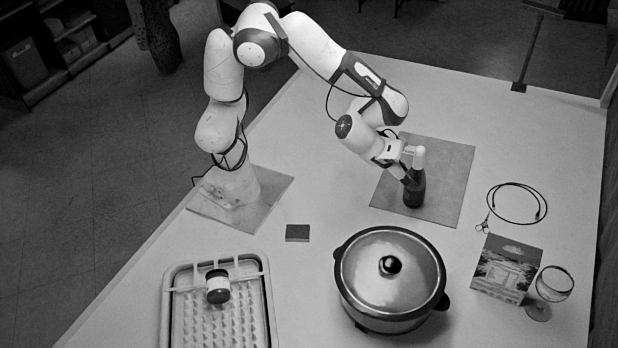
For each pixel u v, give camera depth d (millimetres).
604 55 3649
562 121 1822
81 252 2592
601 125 1792
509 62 3661
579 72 3508
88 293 2400
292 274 1404
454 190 1597
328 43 1168
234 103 1367
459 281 1351
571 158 1676
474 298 1310
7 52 3378
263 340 1224
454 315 1278
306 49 1144
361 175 1682
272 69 3804
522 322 1251
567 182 1595
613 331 1071
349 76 1172
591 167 1638
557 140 1747
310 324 1286
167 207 2793
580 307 1270
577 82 3420
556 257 1387
